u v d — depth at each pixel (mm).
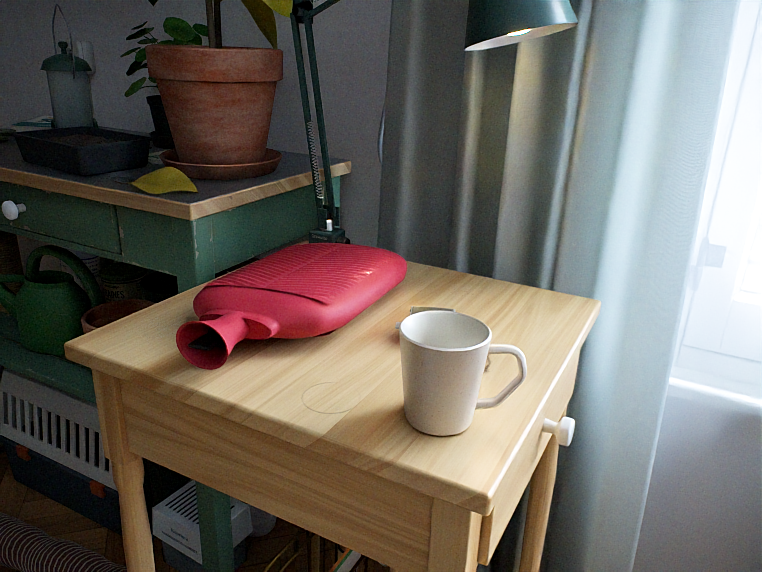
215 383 603
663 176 803
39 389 1367
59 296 1230
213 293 694
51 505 1432
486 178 992
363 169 1203
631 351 895
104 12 1393
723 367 947
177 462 680
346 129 1194
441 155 1030
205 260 908
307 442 540
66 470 1339
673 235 834
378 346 688
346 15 1123
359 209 1235
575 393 1083
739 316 996
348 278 723
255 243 1018
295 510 612
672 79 765
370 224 1233
